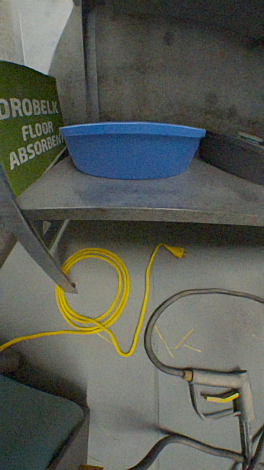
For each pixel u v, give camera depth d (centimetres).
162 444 8.1
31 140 28.5
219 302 31.8
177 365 21.9
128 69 33.3
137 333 27.0
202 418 11.9
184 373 19.3
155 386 18.9
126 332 27.7
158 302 33.0
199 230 52.1
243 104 36.9
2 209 13.7
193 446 8.1
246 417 9.4
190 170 23.8
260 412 10.0
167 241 47.9
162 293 34.7
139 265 41.0
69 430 6.6
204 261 41.7
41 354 22.1
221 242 47.6
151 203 15.0
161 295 34.3
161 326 28.6
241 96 34.6
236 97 35.5
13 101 18.2
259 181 22.1
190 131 14.4
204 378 17.3
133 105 44.3
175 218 15.3
